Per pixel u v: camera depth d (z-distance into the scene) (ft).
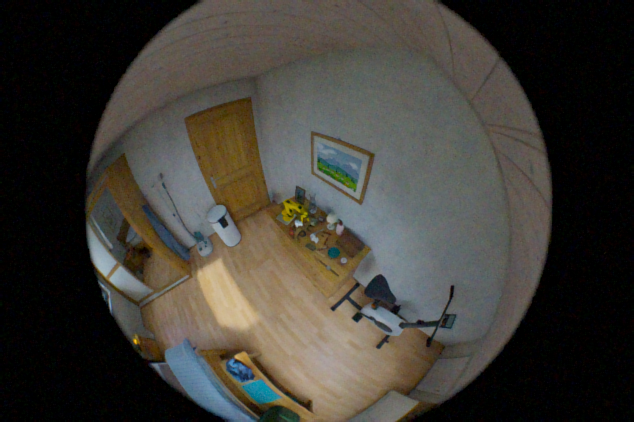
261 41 1.193
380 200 3.249
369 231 4.015
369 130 2.617
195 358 1.324
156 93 1.027
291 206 4.370
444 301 2.505
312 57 2.417
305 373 2.876
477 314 1.403
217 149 5.492
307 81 3.003
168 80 0.931
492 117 0.458
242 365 2.091
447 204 1.973
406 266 3.376
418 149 2.040
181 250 5.027
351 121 2.816
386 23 0.558
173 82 1.191
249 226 8.301
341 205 4.485
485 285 1.342
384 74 1.707
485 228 1.368
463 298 1.926
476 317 1.409
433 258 2.580
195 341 2.761
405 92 1.660
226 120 5.044
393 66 1.490
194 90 2.981
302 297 5.514
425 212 2.427
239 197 7.776
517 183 0.388
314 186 5.163
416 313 3.646
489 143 0.922
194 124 4.028
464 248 1.845
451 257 2.159
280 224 4.886
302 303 5.309
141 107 0.947
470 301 1.711
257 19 0.523
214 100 4.129
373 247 4.174
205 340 3.050
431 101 1.418
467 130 1.174
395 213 3.056
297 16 0.619
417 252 2.926
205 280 5.405
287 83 3.543
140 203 2.715
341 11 0.500
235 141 5.952
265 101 4.976
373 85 1.994
